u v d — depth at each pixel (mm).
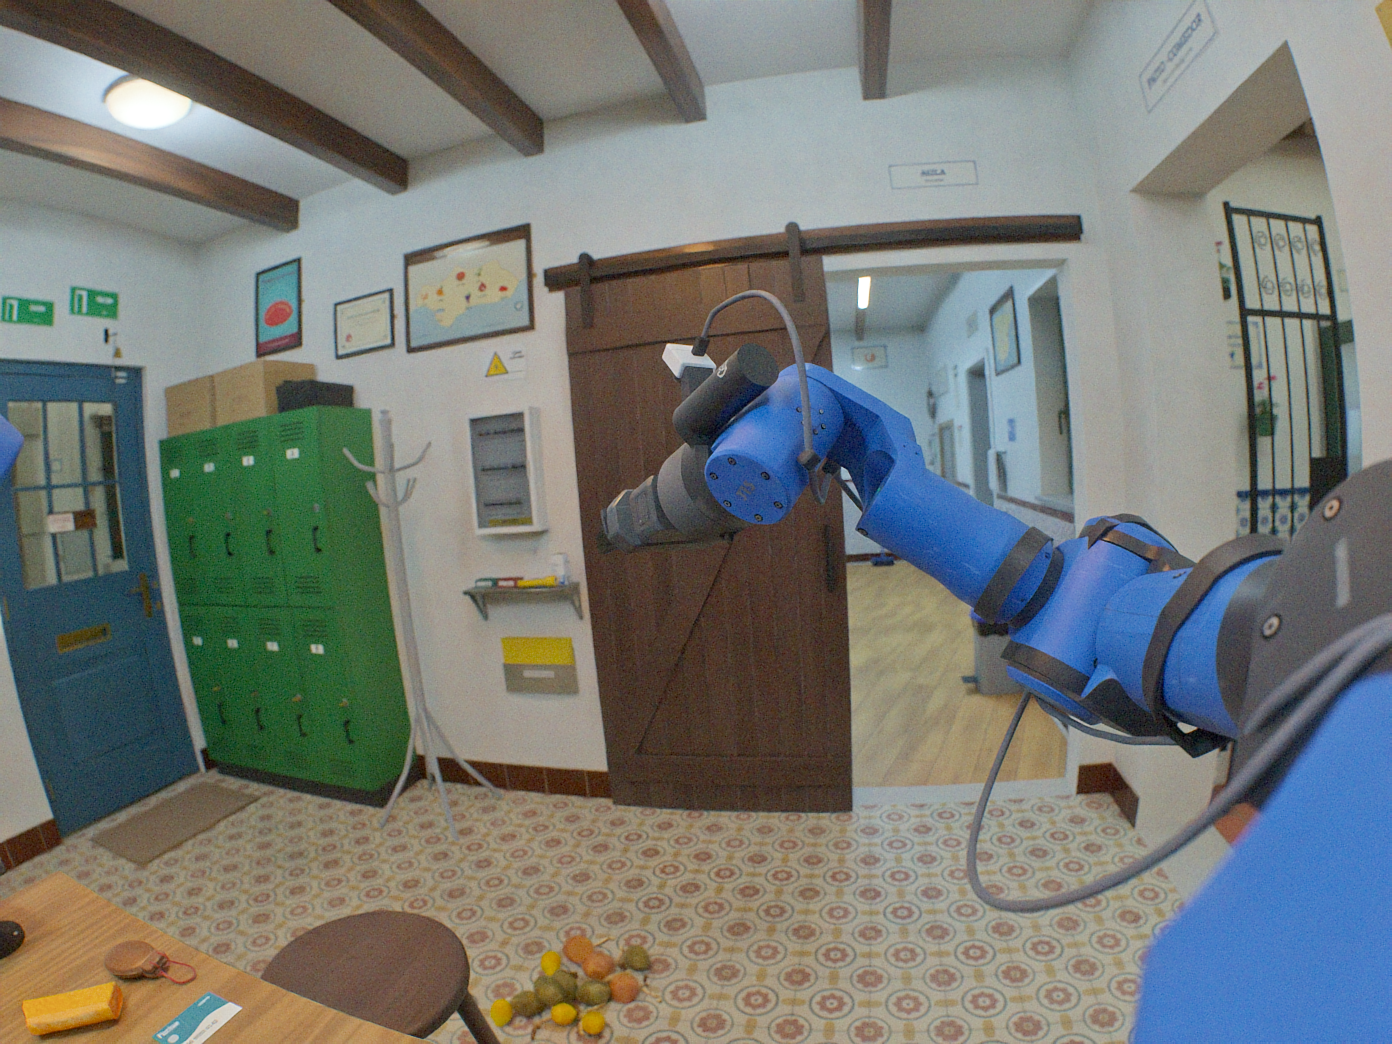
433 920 904
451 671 2862
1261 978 58
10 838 1721
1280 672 164
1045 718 3116
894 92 2208
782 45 2073
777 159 2333
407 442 2785
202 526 2685
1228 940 72
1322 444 3103
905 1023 1370
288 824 2457
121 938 500
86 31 1040
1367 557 145
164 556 2822
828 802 2486
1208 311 1804
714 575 2465
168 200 2397
